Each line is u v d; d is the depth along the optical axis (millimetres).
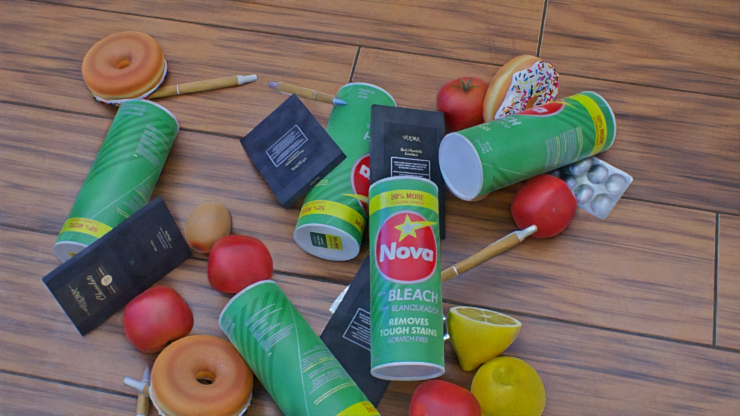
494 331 888
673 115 1086
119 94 1090
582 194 1027
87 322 958
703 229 1008
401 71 1131
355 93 1034
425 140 1015
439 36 1158
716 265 987
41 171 1073
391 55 1144
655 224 1013
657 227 1011
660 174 1045
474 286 982
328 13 1183
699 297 967
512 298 973
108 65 1104
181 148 1083
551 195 966
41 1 1210
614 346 943
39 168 1075
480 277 987
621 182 1035
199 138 1090
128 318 919
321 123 1095
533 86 1014
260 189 1051
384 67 1135
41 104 1122
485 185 944
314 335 895
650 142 1068
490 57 1138
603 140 1015
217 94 1122
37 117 1112
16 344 964
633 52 1135
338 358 934
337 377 863
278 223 1028
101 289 952
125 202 980
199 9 1192
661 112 1089
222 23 1179
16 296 992
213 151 1080
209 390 883
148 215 951
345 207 962
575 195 1029
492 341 893
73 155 1083
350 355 934
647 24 1157
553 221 970
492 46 1147
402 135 1007
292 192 980
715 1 1173
